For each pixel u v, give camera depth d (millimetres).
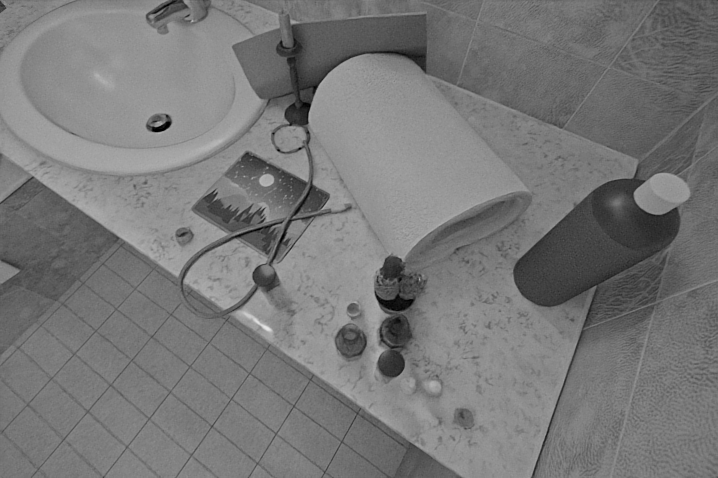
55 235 1301
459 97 683
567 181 593
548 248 420
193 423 1234
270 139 643
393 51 574
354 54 567
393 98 522
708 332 286
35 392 1286
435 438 430
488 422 436
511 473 413
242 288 518
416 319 494
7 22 808
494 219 544
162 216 574
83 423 1239
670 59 480
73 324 1394
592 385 397
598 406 367
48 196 1213
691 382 276
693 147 465
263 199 582
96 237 1455
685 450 251
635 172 598
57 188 601
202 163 621
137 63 870
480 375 460
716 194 369
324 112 565
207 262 537
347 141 525
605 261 357
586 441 356
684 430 260
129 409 1257
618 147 612
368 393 453
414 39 535
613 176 596
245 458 1186
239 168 611
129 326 1388
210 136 633
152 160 611
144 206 583
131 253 1528
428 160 468
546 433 433
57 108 760
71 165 618
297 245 547
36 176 613
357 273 526
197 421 1237
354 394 453
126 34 841
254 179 600
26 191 1146
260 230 557
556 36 534
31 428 1235
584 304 500
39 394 1283
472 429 433
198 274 528
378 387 456
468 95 685
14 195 1122
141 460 1188
